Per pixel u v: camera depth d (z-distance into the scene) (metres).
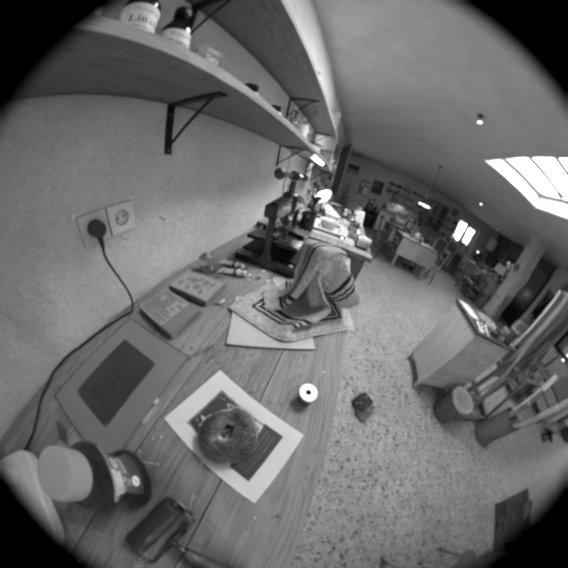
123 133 0.186
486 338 0.727
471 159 1.327
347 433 0.910
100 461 0.068
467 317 0.884
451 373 0.995
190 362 0.320
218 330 0.403
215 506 0.132
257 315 0.456
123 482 0.080
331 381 0.354
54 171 0.098
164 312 0.380
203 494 0.142
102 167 0.187
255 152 0.683
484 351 0.786
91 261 0.247
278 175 0.464
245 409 0.264
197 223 0.564
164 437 0.194
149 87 0.131
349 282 0.453
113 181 0.227
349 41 0.458
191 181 0.449
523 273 1.960
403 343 1.671
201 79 0.148
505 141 0.547
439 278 3.861
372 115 1.655
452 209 4.709
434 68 0.386
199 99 0.224
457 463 0.627
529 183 0.828
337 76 0.983
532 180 0.761
